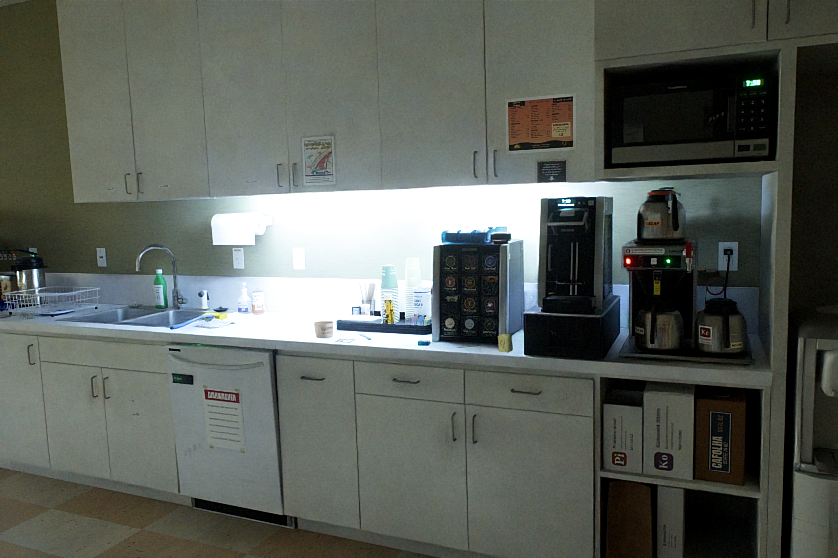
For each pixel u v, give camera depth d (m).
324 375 2.716
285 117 3.018
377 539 2.817
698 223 2.642
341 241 3.327
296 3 2.926
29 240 4.280
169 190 3.350
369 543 2.834
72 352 3.322
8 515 3.209
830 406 2.067
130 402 3.195
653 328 2.176
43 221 4.205
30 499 3.382
